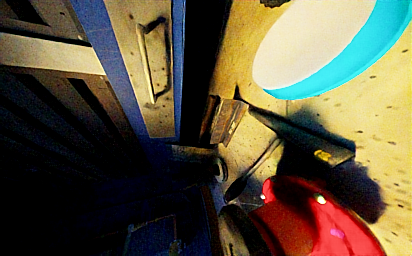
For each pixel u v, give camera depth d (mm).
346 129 81
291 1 113
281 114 131
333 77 66
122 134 287
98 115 234
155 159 415
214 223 392
